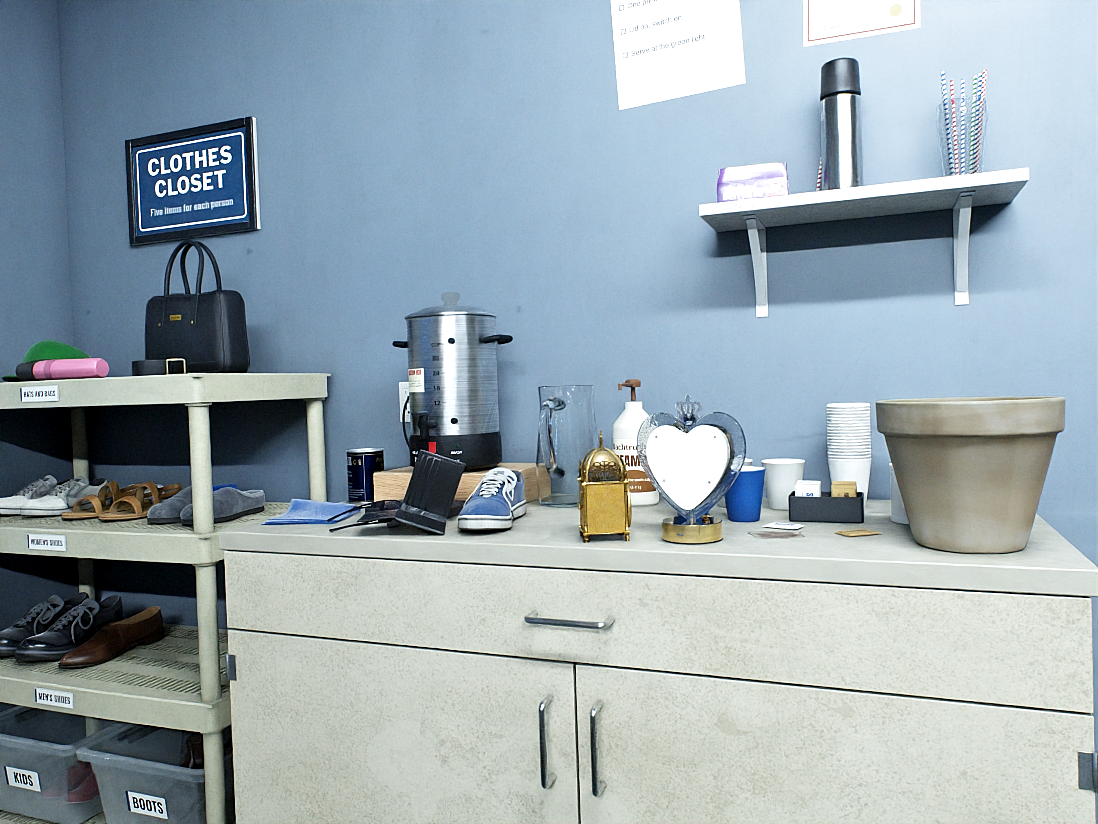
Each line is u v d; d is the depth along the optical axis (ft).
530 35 6.352
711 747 4.029
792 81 5.652
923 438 3.762
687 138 5.932
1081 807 3.455
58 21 8.209
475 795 4.524
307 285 7.204
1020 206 5.173
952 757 3.632
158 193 7.747
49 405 6.159
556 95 6.290
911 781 3.697
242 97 7.396
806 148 5.633
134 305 7.963
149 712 5.911
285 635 4.976
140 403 5.843
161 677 6.348
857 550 3.939
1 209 7.634
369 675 4.755
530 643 4.370
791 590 3.862
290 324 7.286
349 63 6.967
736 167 5.397
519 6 6.377
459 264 6.647
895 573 3.691
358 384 7.044
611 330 6.192
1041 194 5.129
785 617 3.877
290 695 4.971
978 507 3.702
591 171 6.208
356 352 7.040
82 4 8.080
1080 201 5.054
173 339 6.597
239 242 7.465
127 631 7.013
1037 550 3.806
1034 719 3.509
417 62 6.725
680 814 4.098
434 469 5.053
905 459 3.890
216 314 6.446
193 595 7.813
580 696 4.275
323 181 7.105
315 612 4.881
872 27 5.451
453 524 5.093
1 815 6.838
